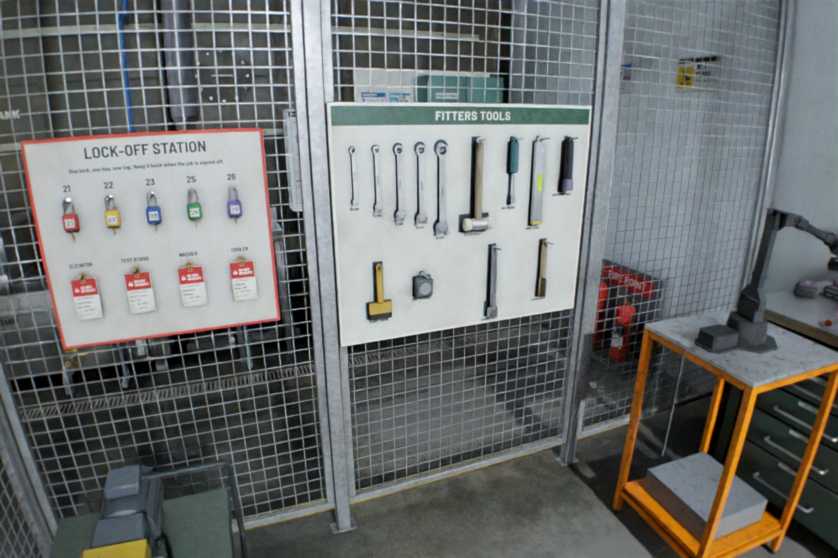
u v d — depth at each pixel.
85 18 3.125
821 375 1.634
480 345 3.556
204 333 3.557
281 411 2.752
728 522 1.634
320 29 1.377
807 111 2.103
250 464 2.313
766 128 2.224
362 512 2.027
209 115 3.626
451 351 3.465
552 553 1.808
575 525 1.940
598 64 1.760
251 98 3.701
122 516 0.908
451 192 1.666
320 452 2.407
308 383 3.049
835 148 2.009
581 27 3.456
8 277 2.669
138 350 3.069
